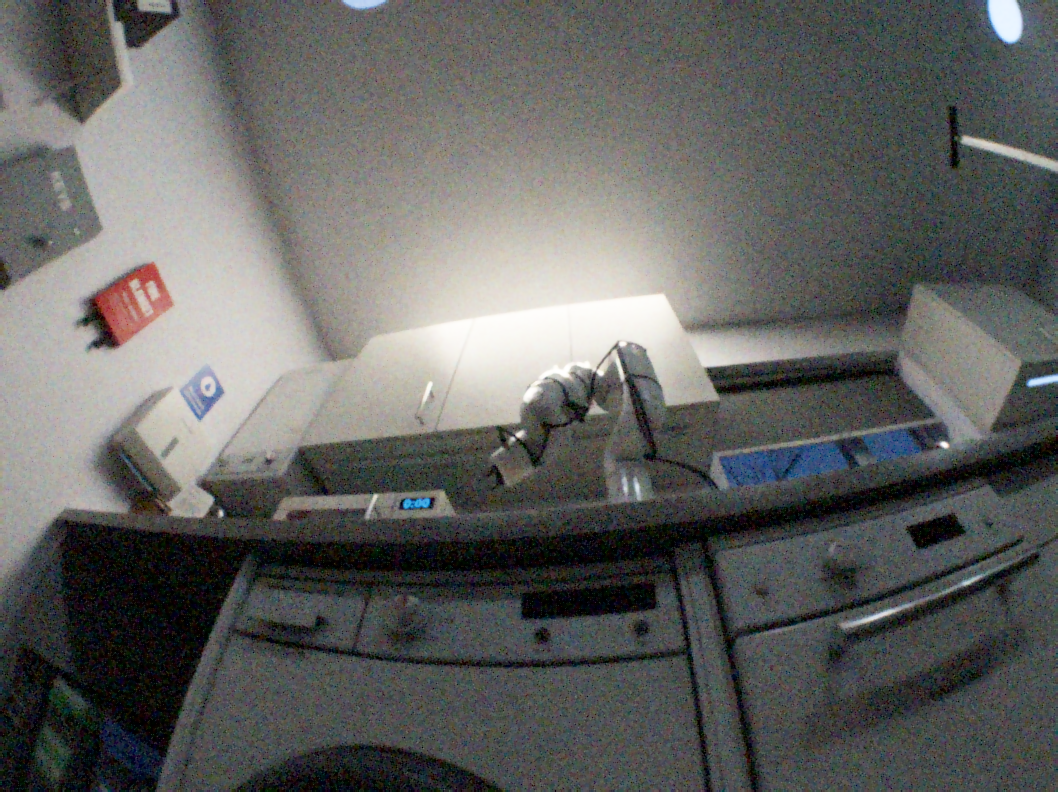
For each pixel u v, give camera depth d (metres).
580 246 1.803
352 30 1.162
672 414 1.083
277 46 1.150
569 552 0.475
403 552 0.488
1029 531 0.314
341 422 1.253
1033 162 0.385
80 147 0.600
